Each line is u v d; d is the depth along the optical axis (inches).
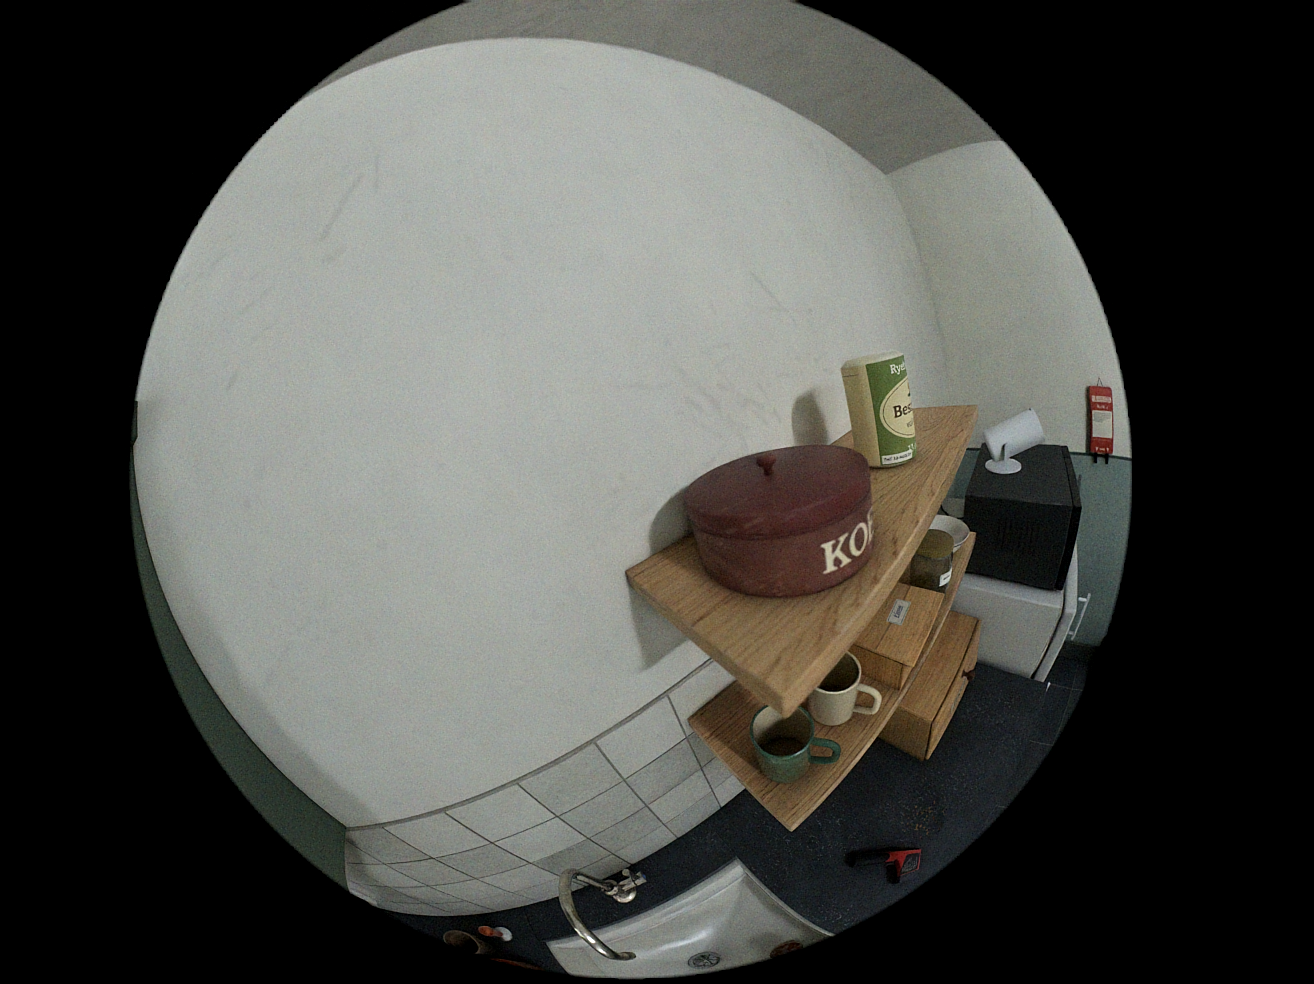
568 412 13.33
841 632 7.20
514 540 12.66
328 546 9.33
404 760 10.39
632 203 13.86
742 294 17.48
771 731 13.63
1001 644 18.69
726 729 15.75
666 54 13.20
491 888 11.49
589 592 14.32
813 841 14.43
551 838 13.69
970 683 19.37
